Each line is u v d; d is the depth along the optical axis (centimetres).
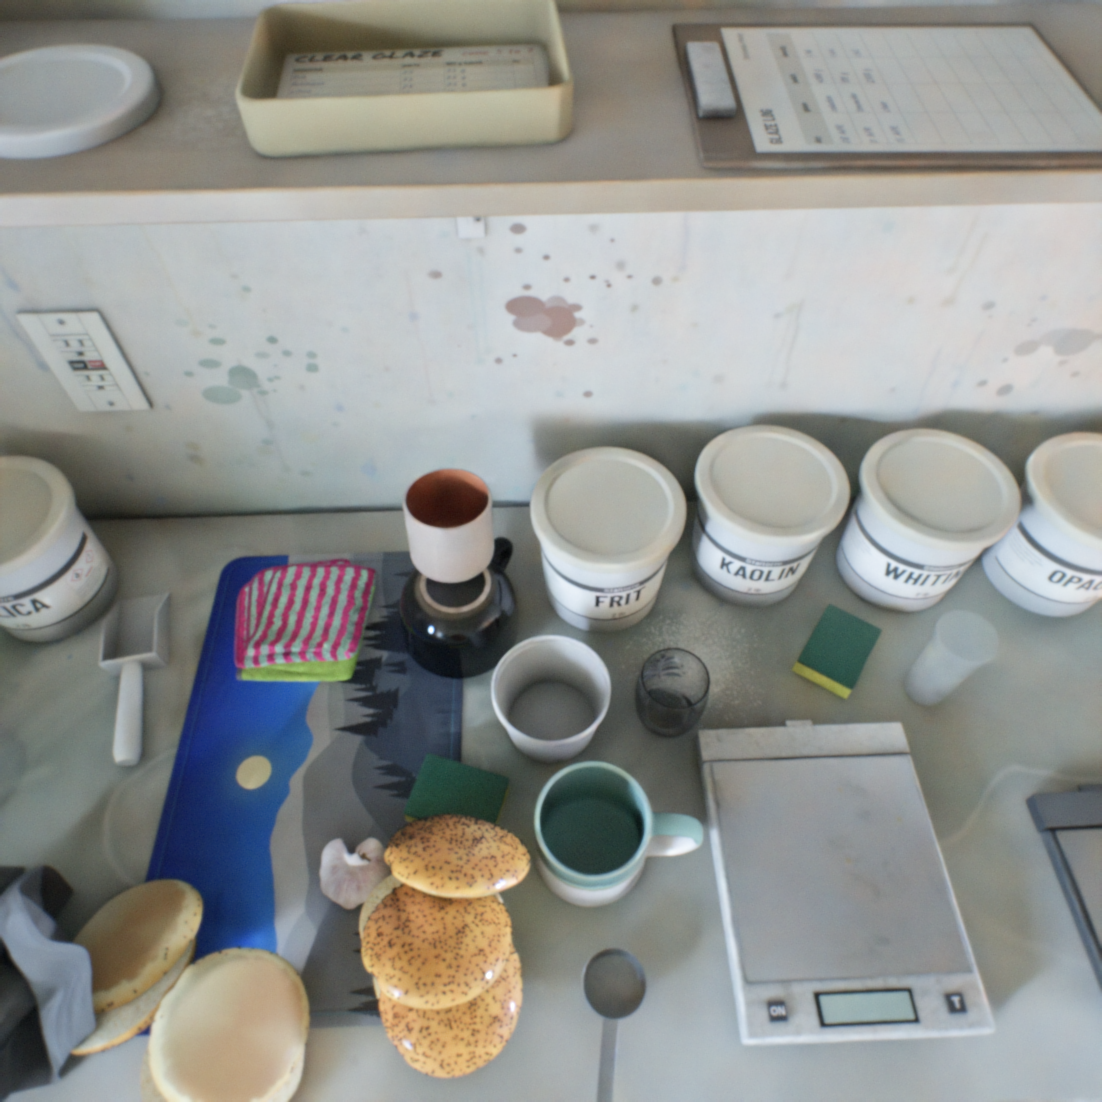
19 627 79.4
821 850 67.3
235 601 85.1
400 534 90.5
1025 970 64.7
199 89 46.5
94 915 67.1
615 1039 59.9
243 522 91.5
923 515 74.5
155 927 61.4
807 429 85.9
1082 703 78.4
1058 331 76.4
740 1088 60.1
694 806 72.5
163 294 69.1
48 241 64.7
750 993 61.5
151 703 78.4
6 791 73.3
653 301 71.8
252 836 70.8
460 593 75.8
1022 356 78.8
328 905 67.4
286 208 41.2
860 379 80.4
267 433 83.1
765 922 64.0
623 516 74.5
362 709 77.8
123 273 67.3
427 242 66.1
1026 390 82.5
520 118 41.2
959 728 76.9
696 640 82.5
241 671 79.5
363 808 72.2
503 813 72.1
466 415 82.2
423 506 76.8
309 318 71.7
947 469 77.8
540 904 67.6
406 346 74.7
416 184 40.6
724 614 84.3
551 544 72.4
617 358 76.9
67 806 72.5
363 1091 60.0
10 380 76.1
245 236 65.0
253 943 65.7
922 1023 60.3
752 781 70.8
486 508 71.4
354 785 73.4
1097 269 70.9
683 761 74.9
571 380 78.9
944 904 64.8
